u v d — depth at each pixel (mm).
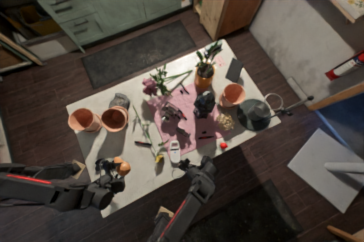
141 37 2216
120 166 695
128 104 981
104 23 1917
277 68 2109
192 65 1094
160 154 929
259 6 1978
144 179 891
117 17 1933
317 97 1811
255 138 1854
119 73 2060
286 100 1988
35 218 1619
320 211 1662
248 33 2257
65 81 2023
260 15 2015
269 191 1698
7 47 1747
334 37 1462
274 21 1882
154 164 913
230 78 943
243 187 1709
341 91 1588
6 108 1920
